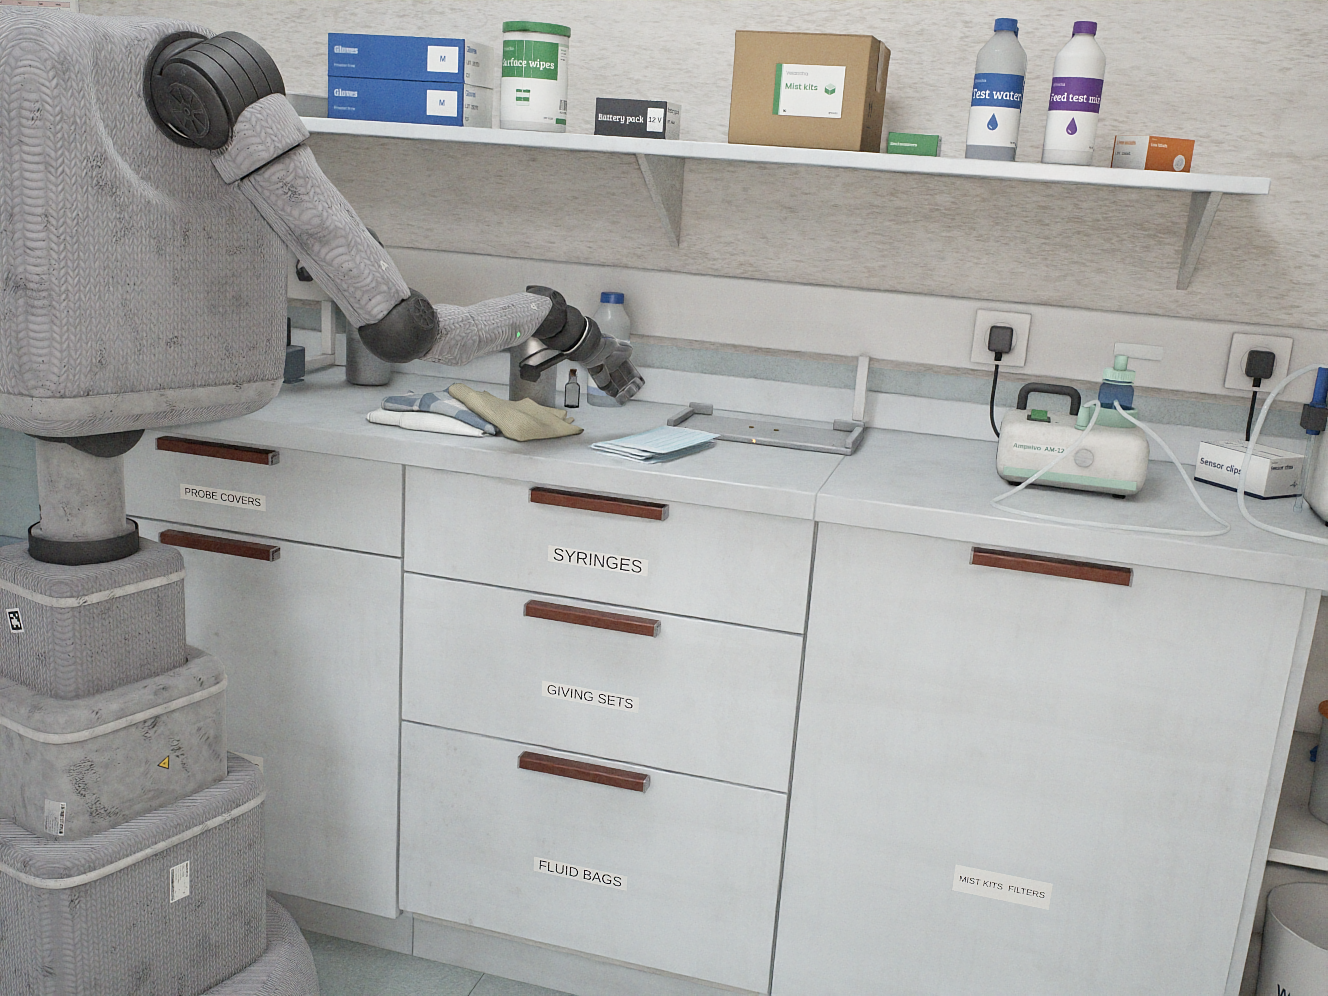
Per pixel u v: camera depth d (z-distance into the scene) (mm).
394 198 2316
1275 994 1844
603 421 2053
